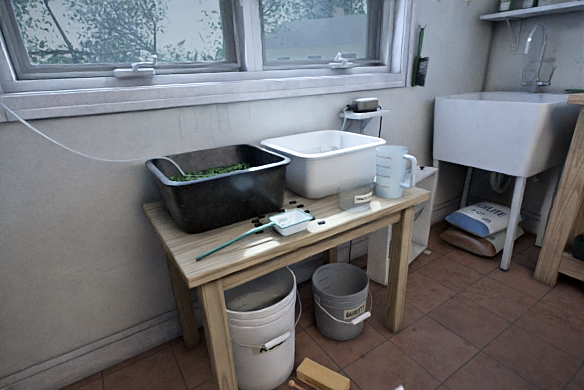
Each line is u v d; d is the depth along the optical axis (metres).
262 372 1.100
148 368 1.251
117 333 1.249
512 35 1.903
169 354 1.310
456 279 1.694
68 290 1.115
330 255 1.640
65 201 1.033
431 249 1.978
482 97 2.046
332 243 1.016
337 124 1.557
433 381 1.154
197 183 0.833
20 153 0.937
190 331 1.308
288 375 1.190
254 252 0.807
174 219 0.981
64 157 0.997
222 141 1.263
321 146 1.452
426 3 1.647
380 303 1.544
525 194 2.104
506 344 1.293
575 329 1.351
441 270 1.773
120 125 1.055
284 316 1.053
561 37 1.766
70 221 1.057
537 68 1.820
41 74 1.016
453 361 1.228
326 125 1.522
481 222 1.865
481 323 1.402
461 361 1.227
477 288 1.620
